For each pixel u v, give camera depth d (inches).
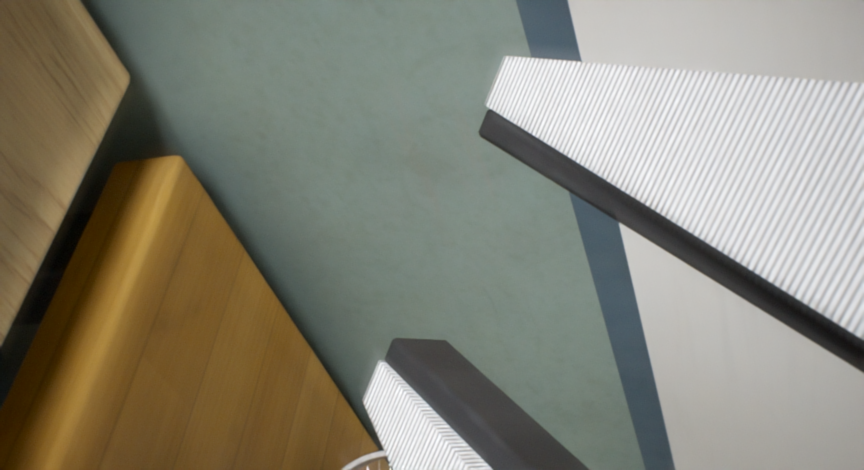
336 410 21.50
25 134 12.84
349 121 16.17
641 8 13.65
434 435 2.40
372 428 24.35
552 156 2.26
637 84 2.03
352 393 23.15
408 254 18.70
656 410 21.76
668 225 2.00
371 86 15.50
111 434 14.03
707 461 23.22
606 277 18.36
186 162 16.55
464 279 19.06
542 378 21.42
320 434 20.63
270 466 18.44
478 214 17.51
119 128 17.12
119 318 14.44
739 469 23.30
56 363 14.05
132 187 16.20
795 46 13.77
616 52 14.30
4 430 13.51
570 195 16.77
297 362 19.87
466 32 14.40
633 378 20.89
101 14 15.15
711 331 19.22
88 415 13.59
